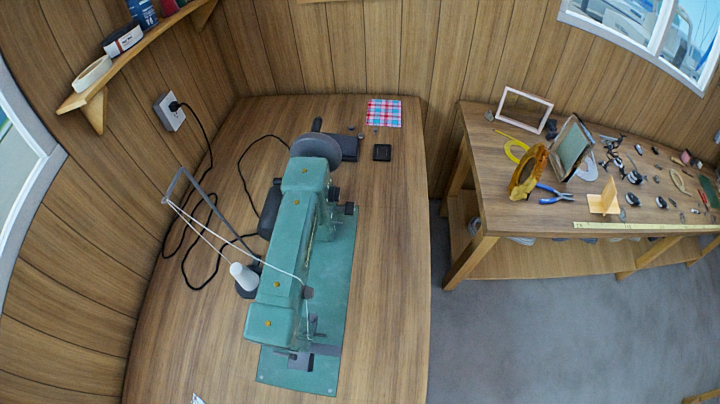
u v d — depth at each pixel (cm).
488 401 103.7
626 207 72.5
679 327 85.1
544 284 135.5
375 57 101.9
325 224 67.3
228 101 117.1
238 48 102.0
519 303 131.8
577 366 102.3
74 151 43.8
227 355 59.1
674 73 57.8
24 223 29.8
